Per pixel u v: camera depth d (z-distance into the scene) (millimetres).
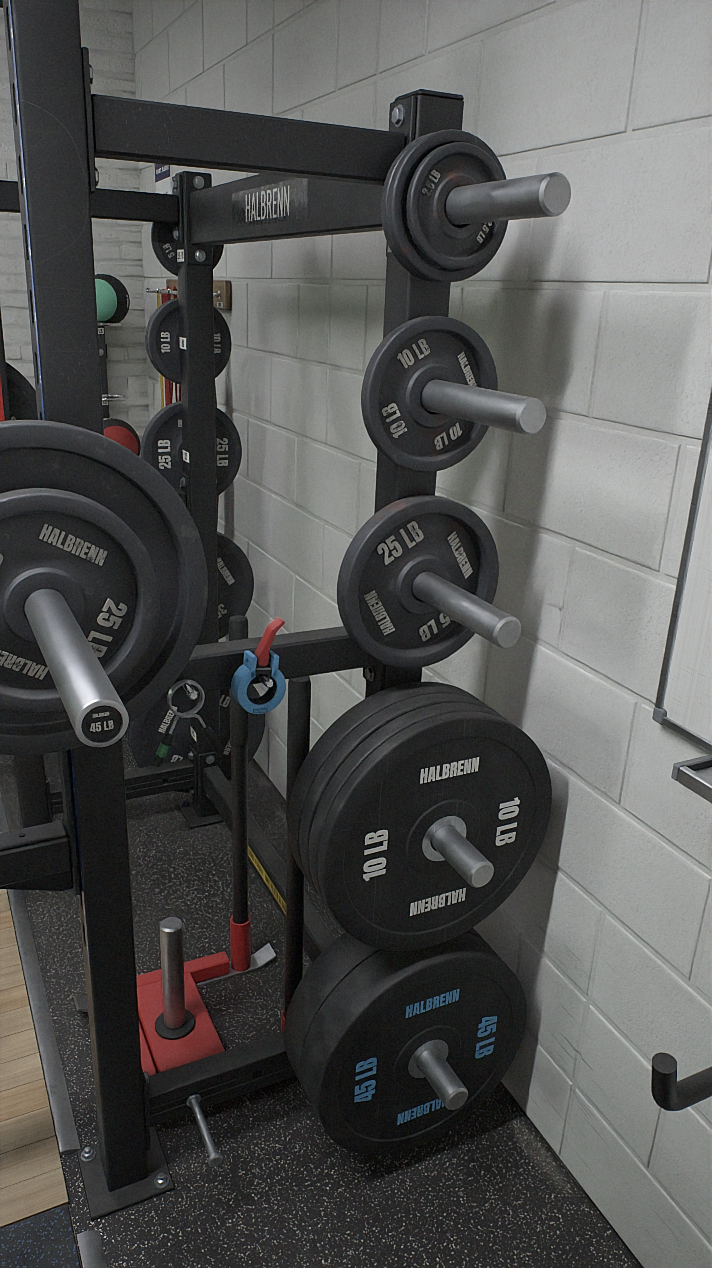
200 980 2198
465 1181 1740
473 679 1857
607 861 1542
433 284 1341
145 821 2867
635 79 1279
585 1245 1631
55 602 1065
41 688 1177
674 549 1318
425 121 1253
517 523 1661
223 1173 1737
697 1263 1464
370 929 1508
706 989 1370
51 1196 1669
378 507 1496
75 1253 1573
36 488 1093
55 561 1114
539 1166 1777
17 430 1068
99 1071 1576
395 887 1504
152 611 1181
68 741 1231
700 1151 1424
